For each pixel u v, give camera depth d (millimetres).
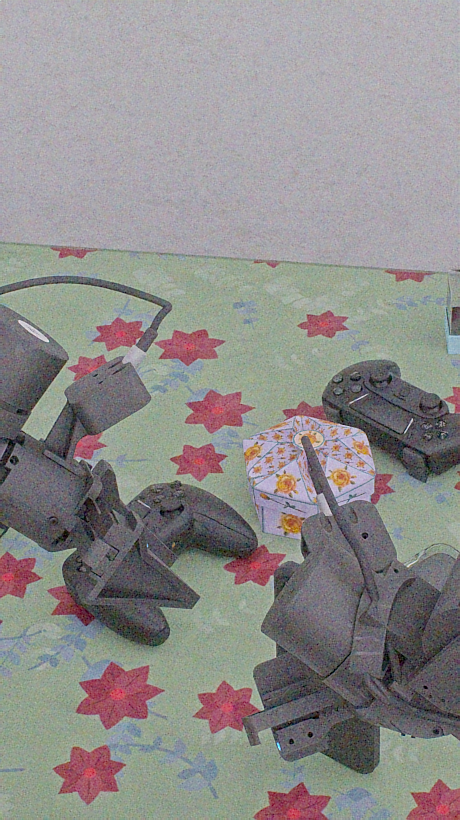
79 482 1028
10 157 1945
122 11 1807
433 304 1661
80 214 1975
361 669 824
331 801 1139
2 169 1957
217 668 1250
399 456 1430
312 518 933
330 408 1463
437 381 1549
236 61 1818
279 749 955
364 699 842
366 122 1833
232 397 1542
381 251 1929
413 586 847
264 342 1616
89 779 1165
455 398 1526
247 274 1724
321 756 1174
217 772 1165
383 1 1745
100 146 1914
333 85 1814
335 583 834
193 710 1215
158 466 1460
